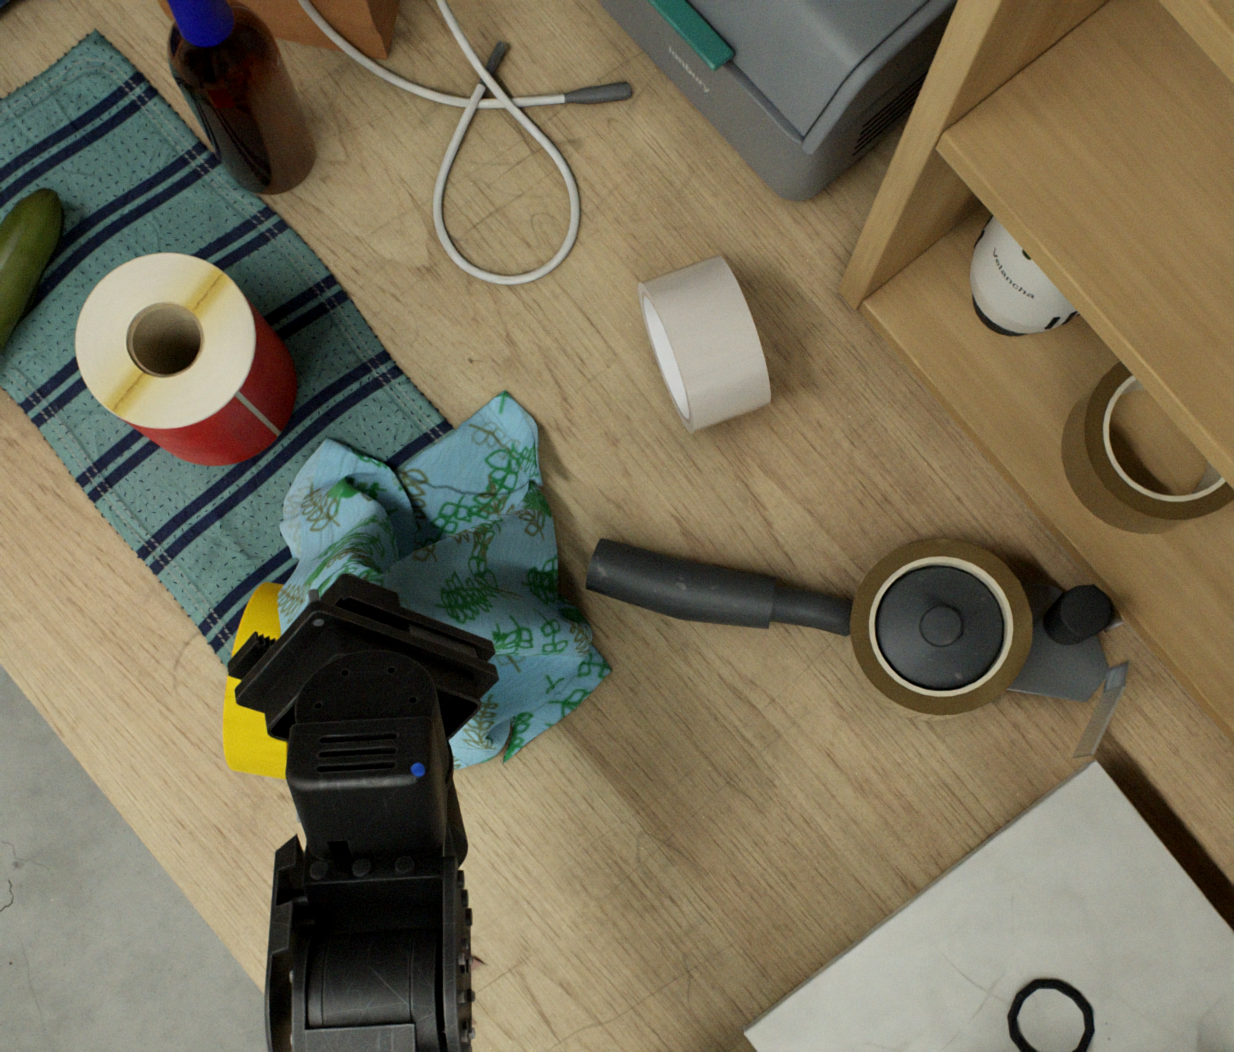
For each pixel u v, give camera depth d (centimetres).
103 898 183.1
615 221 98.0
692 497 96.4
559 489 96.5
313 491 95.3
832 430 96.8
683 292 88.5
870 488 96.5
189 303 86.4
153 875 183.4
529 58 99.0
